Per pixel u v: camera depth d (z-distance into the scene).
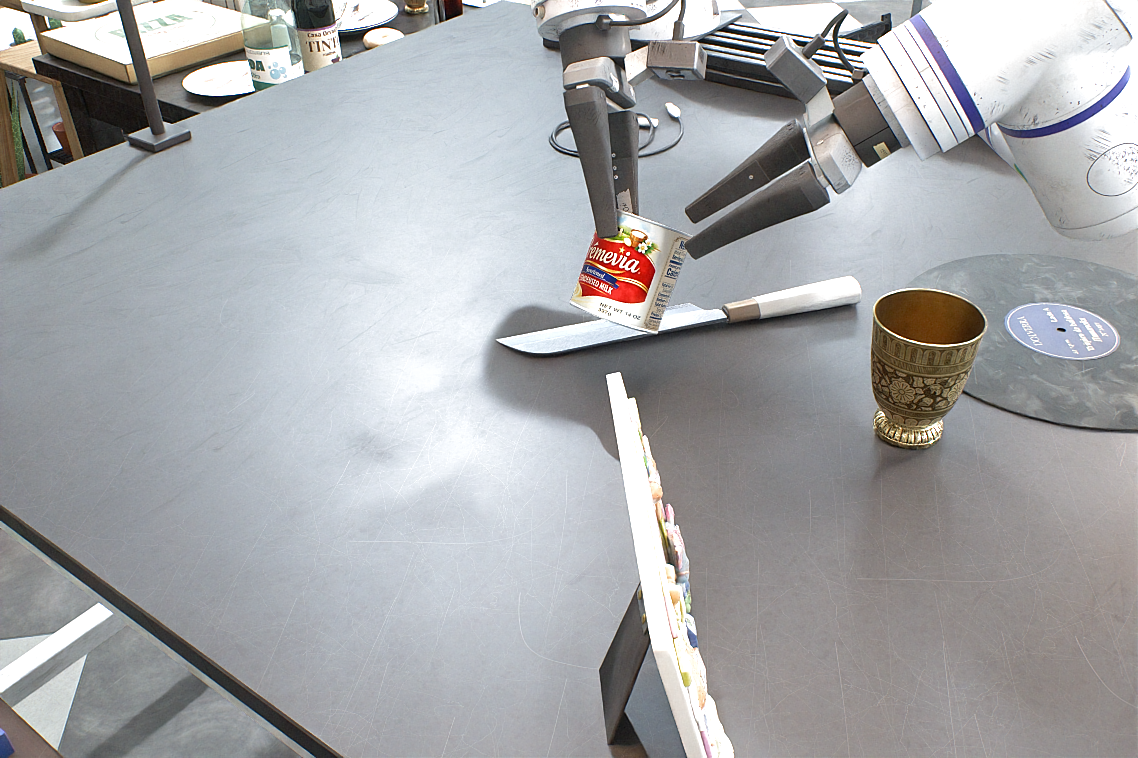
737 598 0.714
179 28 2.167
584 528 0.774
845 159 0.779
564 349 0.960
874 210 1.187
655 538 0.528
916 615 0.697
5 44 3.039
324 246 1.154
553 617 0.704
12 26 3.038
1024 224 1.149
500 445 0.858
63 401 0.927
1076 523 0.764
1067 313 0.993
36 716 1.723
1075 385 0.899
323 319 1.028
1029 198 1.201
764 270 1.082
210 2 2.421
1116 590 0.710
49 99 3.195
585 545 0.760
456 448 0.856
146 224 1.212
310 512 0.798
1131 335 0.960
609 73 0.852
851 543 0.754
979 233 1.135
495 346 0.979
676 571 0.651
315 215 1.219
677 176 1.278
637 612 0.607
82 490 0.826
